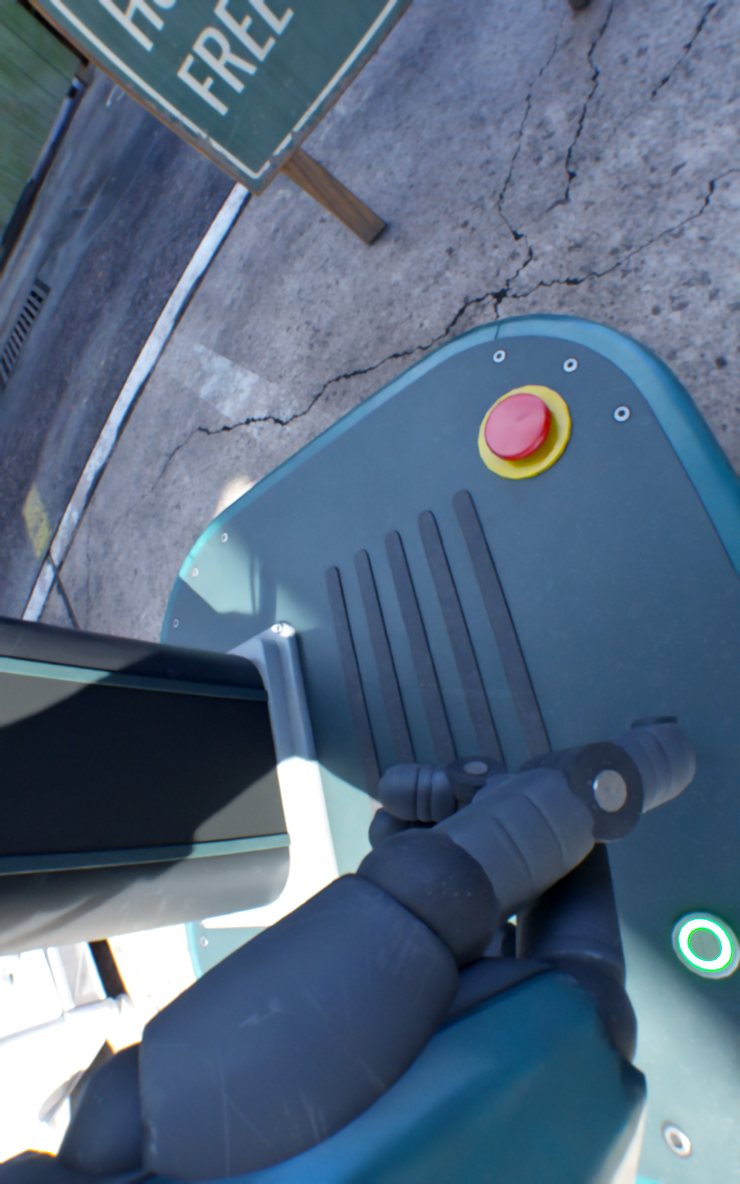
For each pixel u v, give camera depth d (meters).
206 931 0.339
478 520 0.274
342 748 0.299
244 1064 0.054
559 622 0.238
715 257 0.447
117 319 1.410
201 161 1.330
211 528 0.426
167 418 1.055
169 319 1.172
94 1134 0.052
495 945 0.125
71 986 0.744
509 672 0.246
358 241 0.792
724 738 0.185
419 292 0.684
